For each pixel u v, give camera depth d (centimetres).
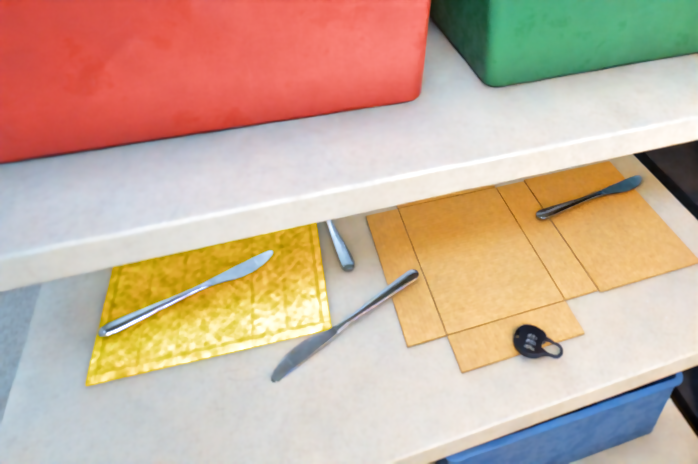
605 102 53.2
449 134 48.1
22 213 38.8
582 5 52.9
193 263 79.2
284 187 41.9
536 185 95.7
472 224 87.6
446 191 45.5
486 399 65.1
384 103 50.8
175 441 60.1
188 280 76.8
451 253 82.6
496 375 67.5
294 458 59.1
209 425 61.6
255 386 65.4
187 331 70.4
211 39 42.9
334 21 45.4
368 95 49.8
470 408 64.1
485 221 88.2
